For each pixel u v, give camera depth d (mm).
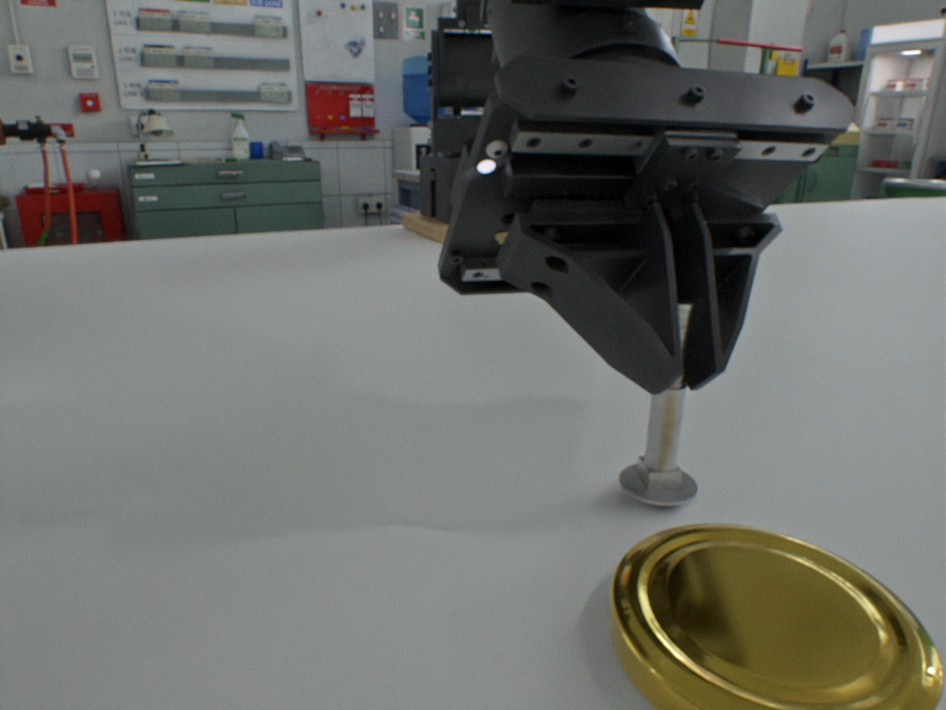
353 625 151
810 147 189
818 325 387
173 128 3509
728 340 182
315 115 3812
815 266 557
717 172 181
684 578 152
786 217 873
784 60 4839
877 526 190
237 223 3379
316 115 3814
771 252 619
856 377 306
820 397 282
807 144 187
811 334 370
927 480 215
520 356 330
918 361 328
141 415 258
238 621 151
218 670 137
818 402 277
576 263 179
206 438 240
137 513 193
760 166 202
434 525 189
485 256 223
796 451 234
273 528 187
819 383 298
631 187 186
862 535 185
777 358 330
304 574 168
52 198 3141
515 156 176
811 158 194
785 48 3799
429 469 220
